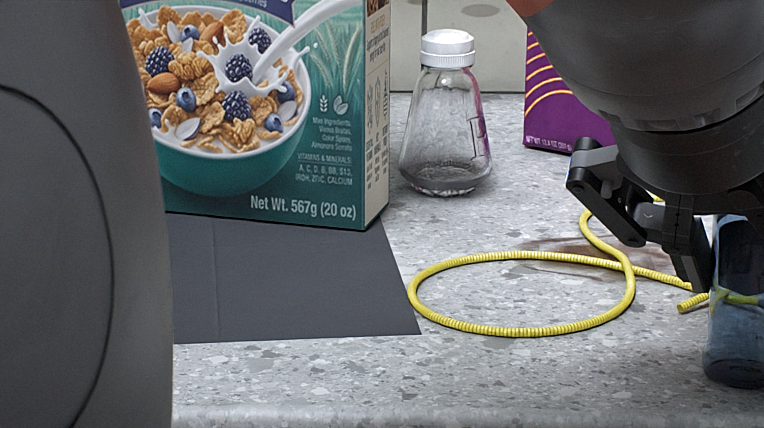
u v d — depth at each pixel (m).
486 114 1.315
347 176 1.035
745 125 0.676
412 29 1.359
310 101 1.026
